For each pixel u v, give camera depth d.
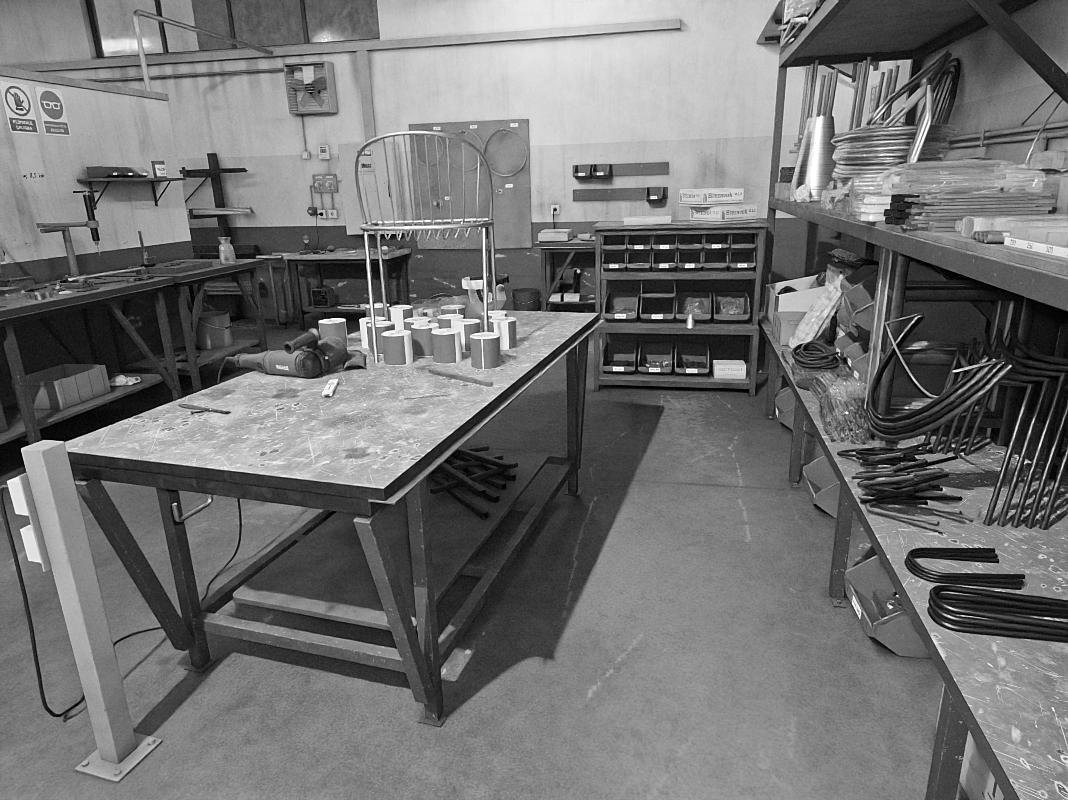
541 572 2.616
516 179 6.833
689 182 6.544
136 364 5.010
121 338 4.941
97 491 1.760
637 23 6.196
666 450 3.747
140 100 5.184
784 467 3.488
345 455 1.620
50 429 4.372
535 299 6.884
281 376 2.314
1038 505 1.899
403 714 1.938
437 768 1.756
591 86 6.468
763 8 6.015
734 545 2.768
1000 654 1.429
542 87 6.556
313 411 1.944
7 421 3.831
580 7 6.294
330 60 6.874
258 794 1.699
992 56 3.412
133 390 4.376
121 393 4.300
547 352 2.534
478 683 2.048
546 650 2.182
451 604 2.434
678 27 6.141
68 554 1.616
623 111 6.477
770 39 5.830
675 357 4.764
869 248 5.327
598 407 4.485
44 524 1.603
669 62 6.281
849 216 2.529
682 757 1.768
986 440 2.544
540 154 6.738
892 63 4.946
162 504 1.988
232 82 7.135
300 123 7.120
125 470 1.663
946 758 1.418
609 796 1.663
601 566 2.645
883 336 2.516
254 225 7.552
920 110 4.408
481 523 2.577
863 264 3.598
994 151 3.346
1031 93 3.016
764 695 1.970
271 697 2.018
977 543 1.851
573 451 3.190
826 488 2.919
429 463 1.638
